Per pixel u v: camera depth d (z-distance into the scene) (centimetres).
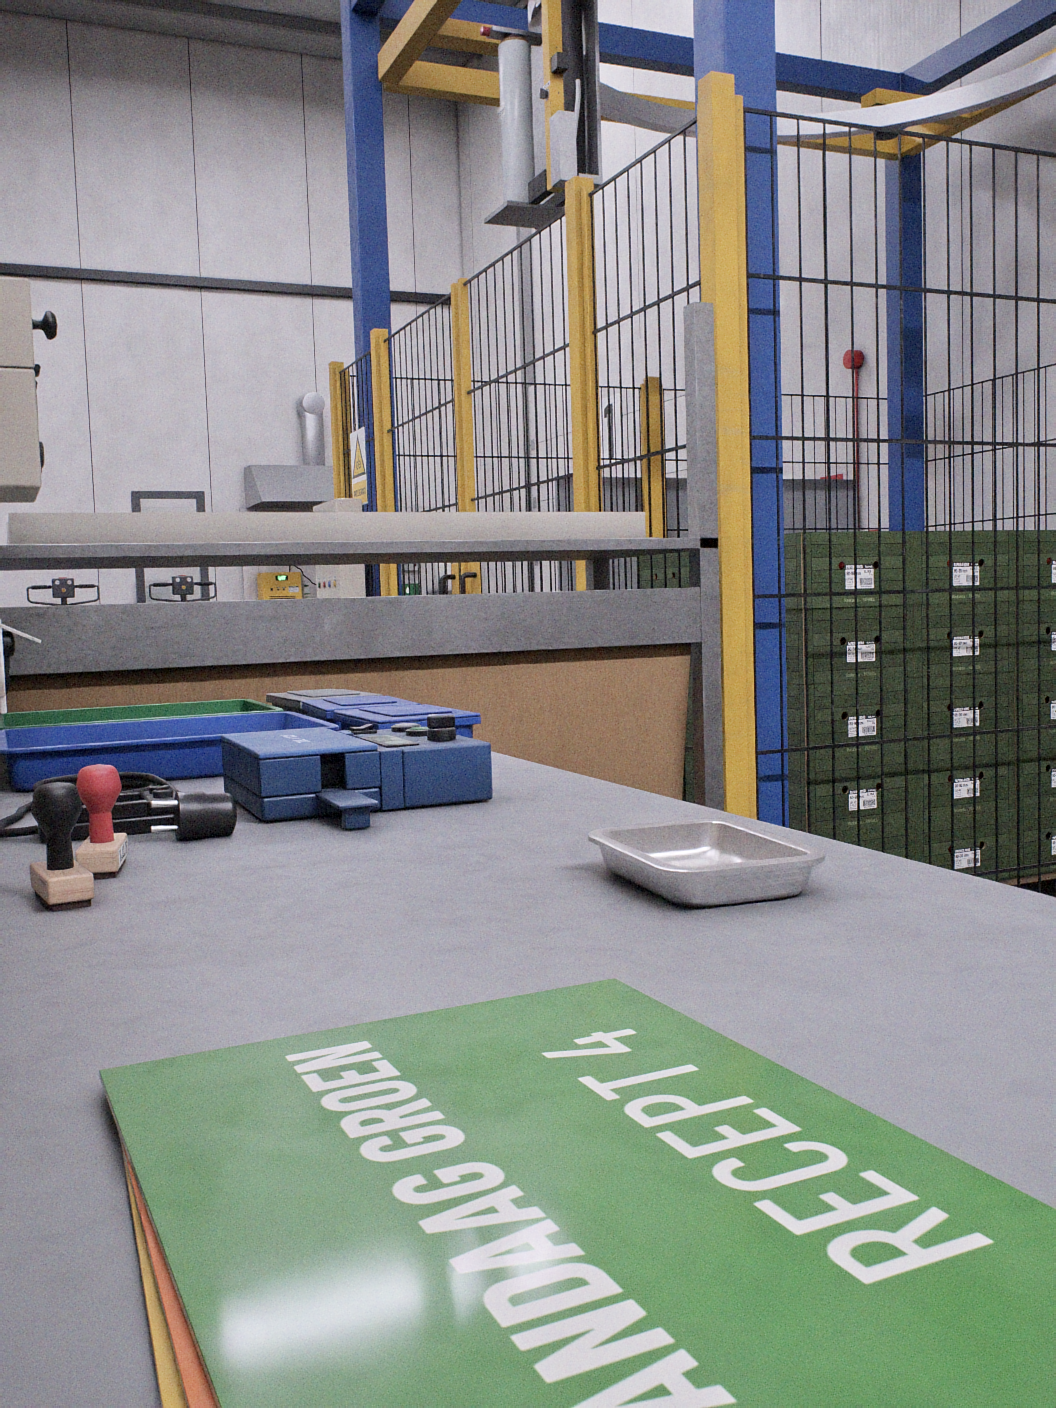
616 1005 49.9
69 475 1055.1
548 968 58.3
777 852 74.2
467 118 1148.2
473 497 368.5
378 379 440.7
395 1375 26.3
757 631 254.7
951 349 598.0
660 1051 44.6
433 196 1166.7
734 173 237.0
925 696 381.0
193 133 1079.3
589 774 227.7
